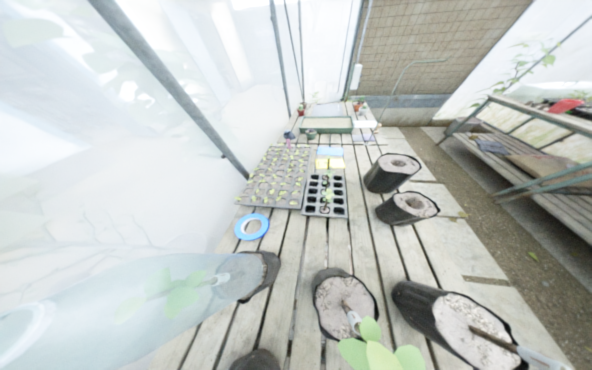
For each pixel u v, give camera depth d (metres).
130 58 0.283
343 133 0.968
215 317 0.335
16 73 0.180
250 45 0.682
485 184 1.475
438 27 1.459
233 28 0.555
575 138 1.357
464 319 0.225
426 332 0.247
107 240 0.271
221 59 0.510
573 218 0.960
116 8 0.233
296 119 1.215
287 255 0.427
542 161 1.182
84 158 0.237
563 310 0.791
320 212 0.488
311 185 0.621
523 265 0.952
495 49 1.590
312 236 0.465
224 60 0.525
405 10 1.383
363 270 0.389
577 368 0.655
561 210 0.999
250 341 0.305
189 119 0.418
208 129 0.448
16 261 0.190
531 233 1.098
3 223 0.179
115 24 0.241
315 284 0.299
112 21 0.238
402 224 0.429
